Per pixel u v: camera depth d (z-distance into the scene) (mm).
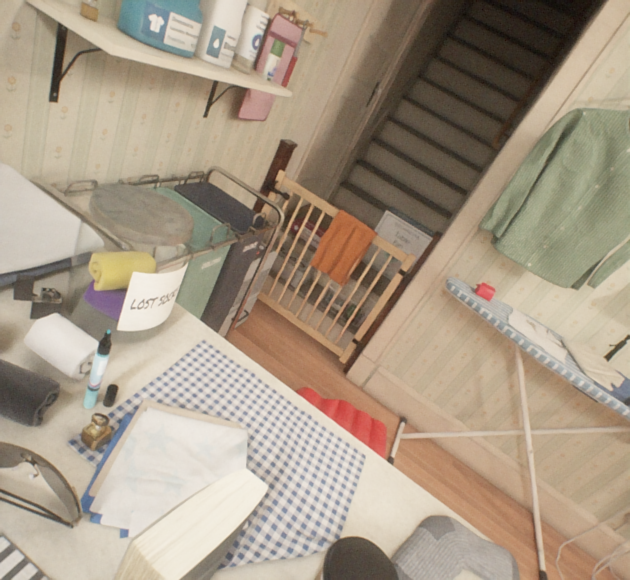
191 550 291
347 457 664
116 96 1096
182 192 1402
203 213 1358
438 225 3365
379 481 654
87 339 555
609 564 2018
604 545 2001
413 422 2226
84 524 431
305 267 2489
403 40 2801
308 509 559
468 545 608
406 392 2189
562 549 1991
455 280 1717
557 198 1454
